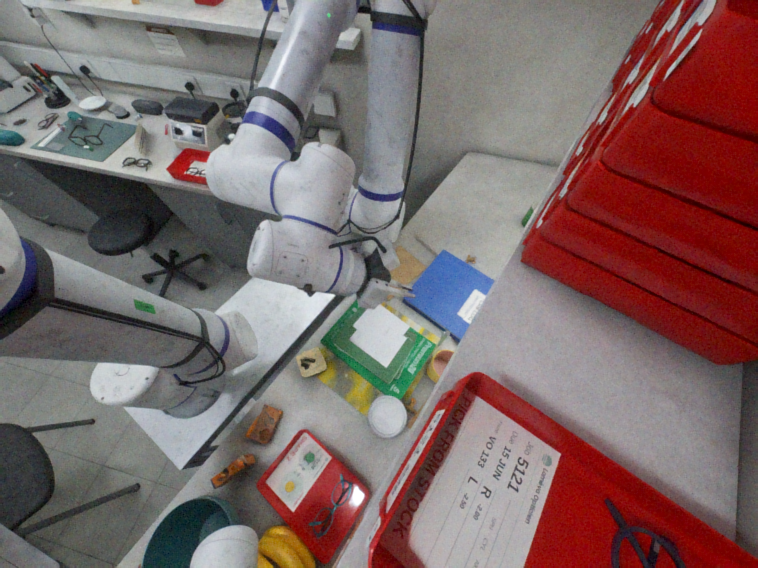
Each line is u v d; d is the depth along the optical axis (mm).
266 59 1236
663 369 294
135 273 2031
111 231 1519
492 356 297
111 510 1373
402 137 775
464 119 1256
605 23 892
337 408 800
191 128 1264
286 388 824
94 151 1322
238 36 1182
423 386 834
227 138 1328
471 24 971
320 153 438
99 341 367
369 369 770
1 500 1019
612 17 877
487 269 1042
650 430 266
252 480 714
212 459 735
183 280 2010
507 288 338
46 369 1693
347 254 500
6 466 1081
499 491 234
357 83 1232
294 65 500
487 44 1008
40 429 1332
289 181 443
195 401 811
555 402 276
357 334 811
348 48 1023
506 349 301
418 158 1489
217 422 846
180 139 1292
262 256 406
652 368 294
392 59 641
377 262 524
